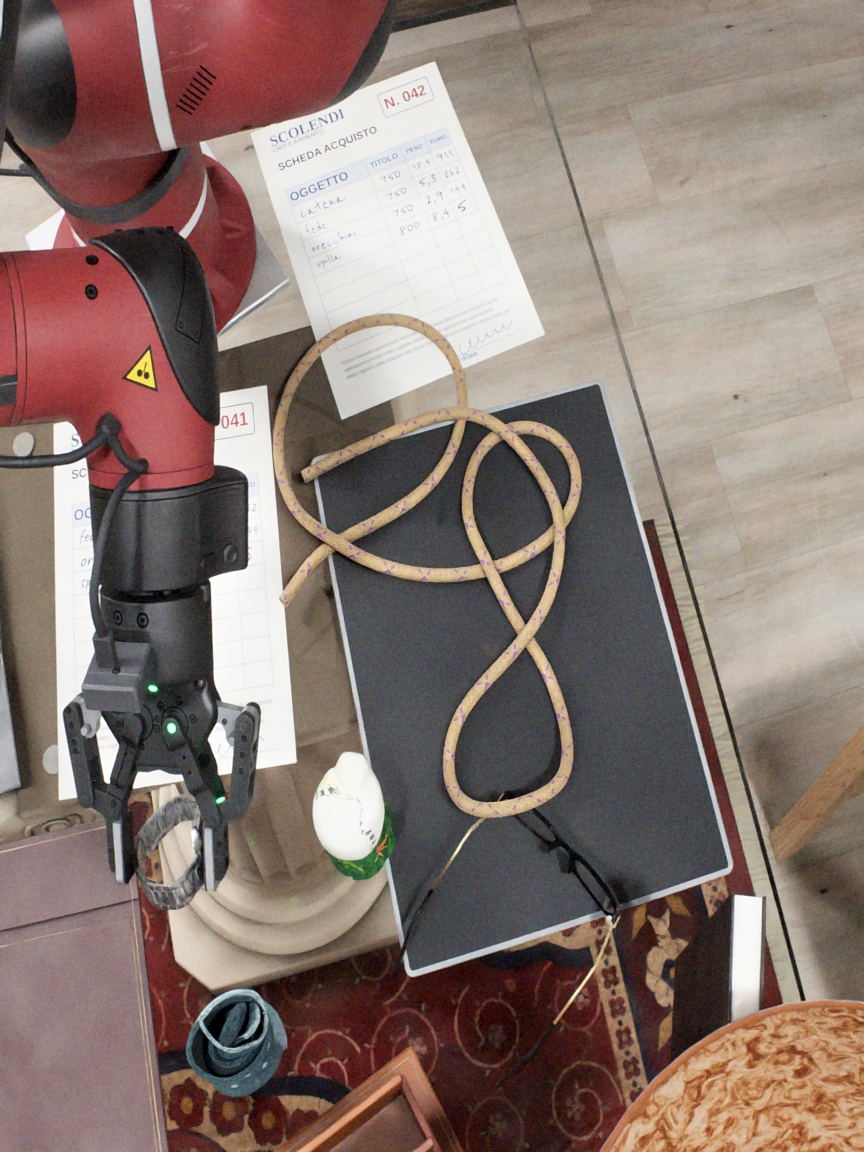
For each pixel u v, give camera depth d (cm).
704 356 205.2
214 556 79.0
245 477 80.6
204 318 75.6
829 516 195.4
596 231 213.5
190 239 111.5
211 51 82.9
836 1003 71.4
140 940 99.3
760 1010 77.5
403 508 110.6
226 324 117.1
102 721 105.8
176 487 76.1
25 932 99.5
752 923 79.6
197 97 84.6
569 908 99.8
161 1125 94.5
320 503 111.8
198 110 85.5
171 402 74.6
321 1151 90.2
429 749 104.3
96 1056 96.2
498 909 99.9
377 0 81.7
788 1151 58.7
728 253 211.9
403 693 105.9
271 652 107.7
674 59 226.3
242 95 85.5
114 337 71.9
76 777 82.5
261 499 112.4
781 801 180.6
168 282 73.4
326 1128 87.0
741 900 80.1
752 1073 66.1
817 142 219.9
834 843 178.4
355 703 105.7
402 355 117.0
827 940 173.8
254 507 112.2
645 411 201.9
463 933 99.3
